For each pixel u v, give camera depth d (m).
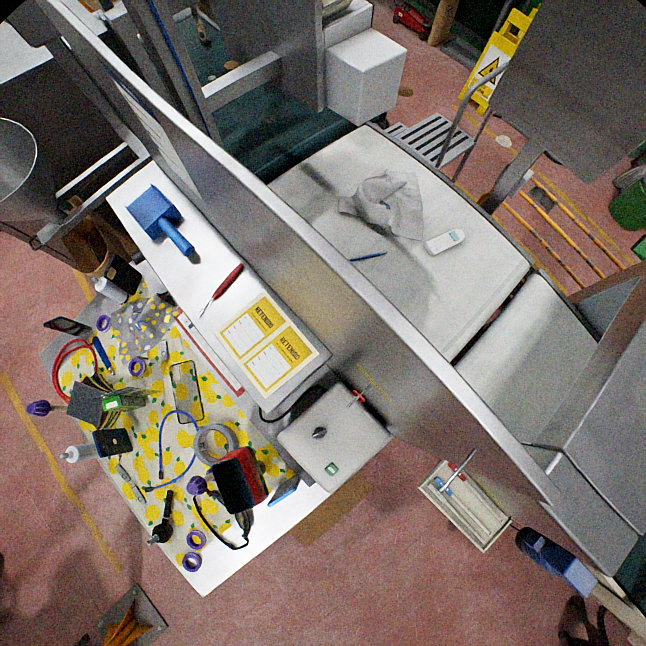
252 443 0.787
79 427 0.780
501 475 0.246
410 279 1.049
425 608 1.396
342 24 0.557
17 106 0.741
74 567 1.406
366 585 1.428
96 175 0.833
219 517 0.741
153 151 0.550
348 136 1.191
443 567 1.449
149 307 0.794
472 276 1.057
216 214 0.479
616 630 1.376
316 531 1.493
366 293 0.223
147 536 1.457
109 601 1.373
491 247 1.085
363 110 0.688
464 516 0.858
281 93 1.259
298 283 0.359
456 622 1.377
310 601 1.404
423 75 2.250
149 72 0.785
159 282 0.880
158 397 0.806
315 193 1.119
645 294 0.665
